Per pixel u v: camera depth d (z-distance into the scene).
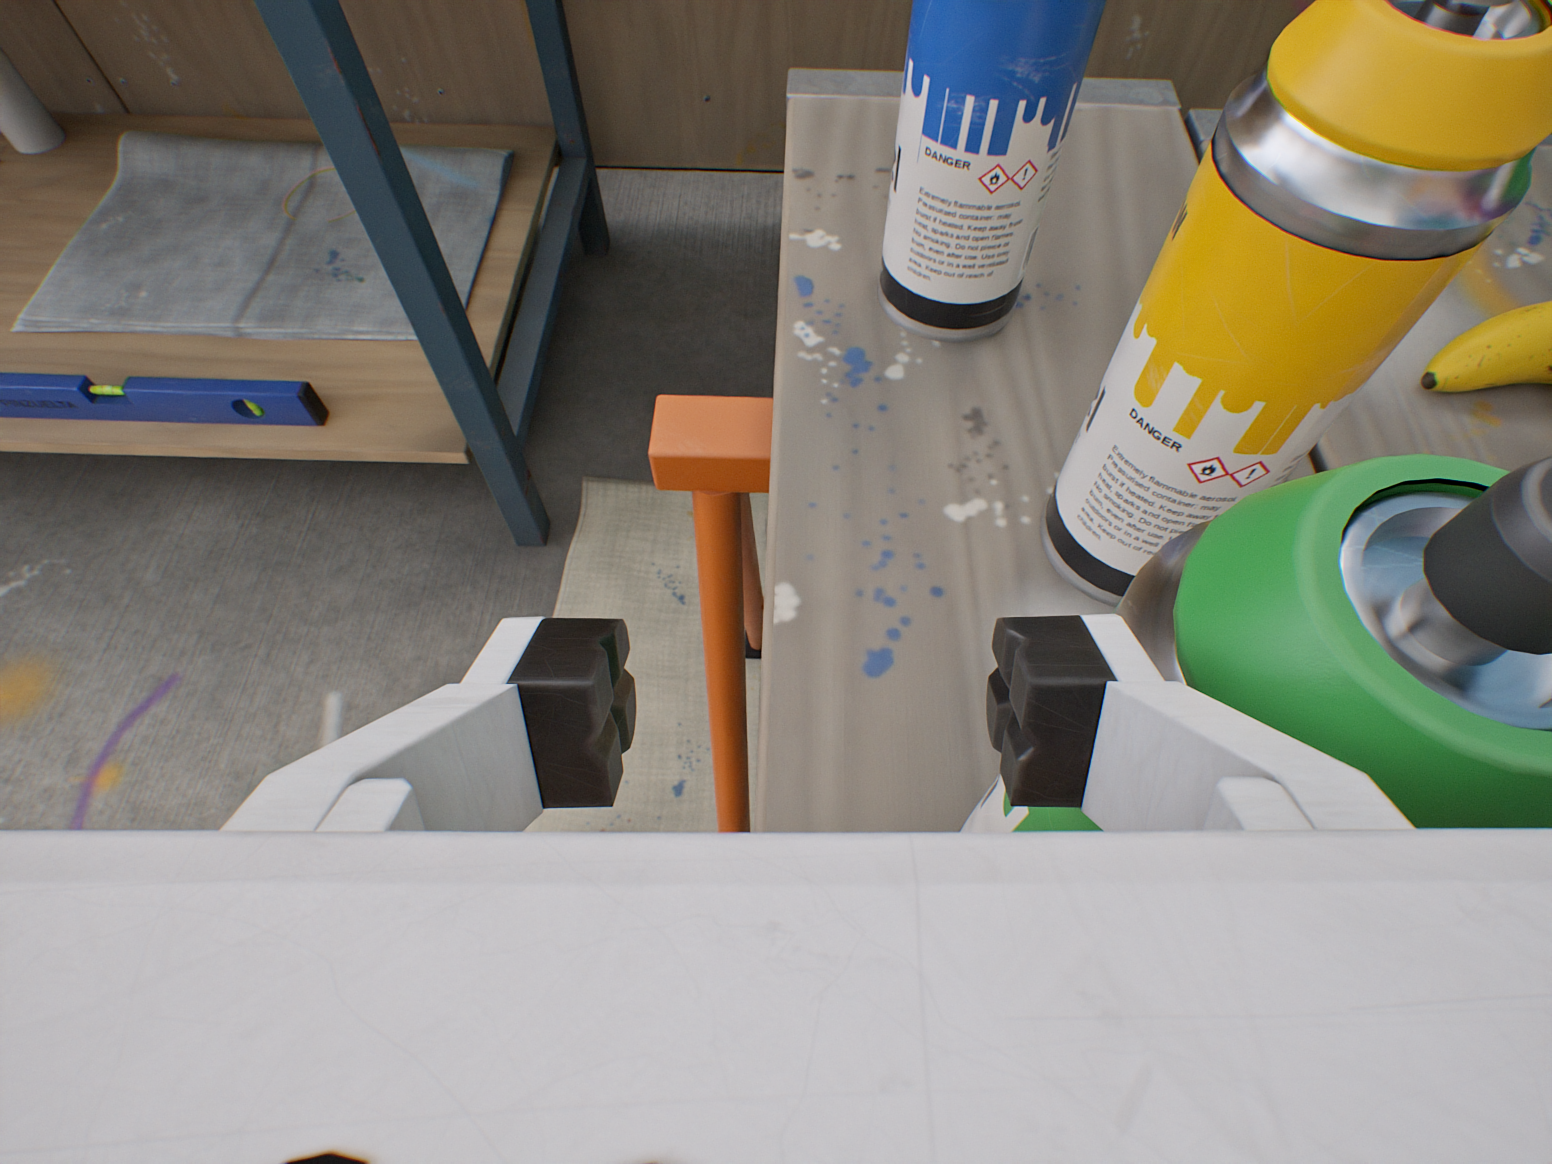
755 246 1.447
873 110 0.480
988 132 0.299
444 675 1.025
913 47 0.297
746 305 1.371
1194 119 0.482
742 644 0.504
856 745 0.285
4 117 1.168
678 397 0.418
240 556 1.106
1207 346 0.216
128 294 1.056
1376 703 0.089
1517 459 0.356
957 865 0.054
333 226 1.135
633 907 0.051
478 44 1.198
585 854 0.056
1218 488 0.250
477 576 1.098
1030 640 0.096
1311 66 0.172
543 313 1.095
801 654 0.302
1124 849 0.056
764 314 1.361
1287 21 1.157
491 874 0.053
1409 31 0.159
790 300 0.397
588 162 1.280
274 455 0.956
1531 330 0.350
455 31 1.184
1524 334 0.350
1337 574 0.095
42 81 1.254
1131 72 1.218
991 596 0.316
